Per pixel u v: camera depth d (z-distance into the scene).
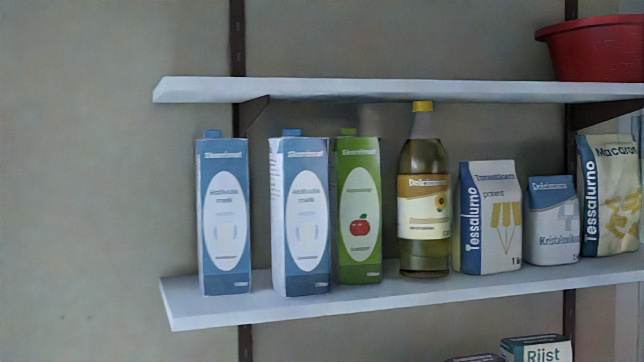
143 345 1.036
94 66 0.990
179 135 1.037
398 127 1.155
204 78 0.786
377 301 0.875
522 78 1.231
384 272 1.035
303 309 0.842
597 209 1.119
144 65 1.014
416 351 1.192
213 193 0.884
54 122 0.977
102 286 1.012
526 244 1.081
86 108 0.990
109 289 1.015
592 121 1.205
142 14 1.008
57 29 0.971
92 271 1.006
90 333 1.010
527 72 1.234
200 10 1.035
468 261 0.999
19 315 0.976
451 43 1.180
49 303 0.988
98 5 0.987
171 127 1.032
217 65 1.049
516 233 1.019
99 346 1.015
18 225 0.969
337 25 1.109
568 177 1.096
